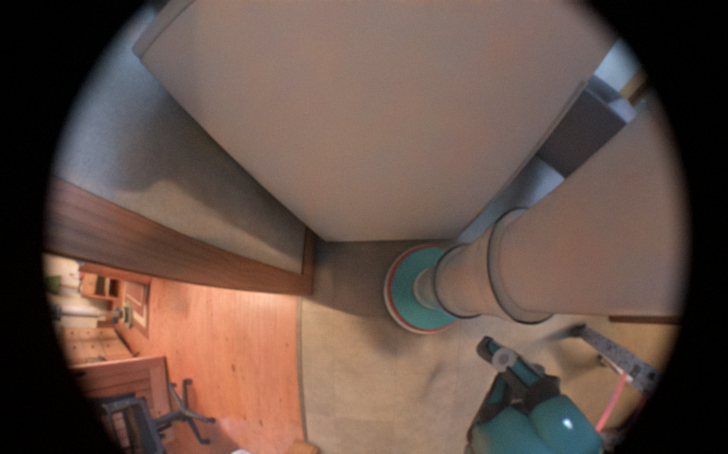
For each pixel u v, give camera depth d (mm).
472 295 212
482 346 67
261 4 74
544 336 645
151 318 999
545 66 106
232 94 177
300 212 607
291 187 456
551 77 116
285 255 699
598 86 319
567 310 79
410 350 762
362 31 123
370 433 632
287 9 87
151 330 959
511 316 148
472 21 92
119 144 103
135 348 918
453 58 144
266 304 912
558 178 893
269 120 244
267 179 412
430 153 333
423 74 176
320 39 130
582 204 57
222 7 62
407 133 288
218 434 633
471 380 662
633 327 425
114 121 83
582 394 431
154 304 1039
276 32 110
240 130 251
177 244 234
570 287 69
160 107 154
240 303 932
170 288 1054
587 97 263
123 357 699
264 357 821
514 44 99
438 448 545
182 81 123
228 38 98
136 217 147
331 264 933
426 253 739
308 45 135
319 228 759
